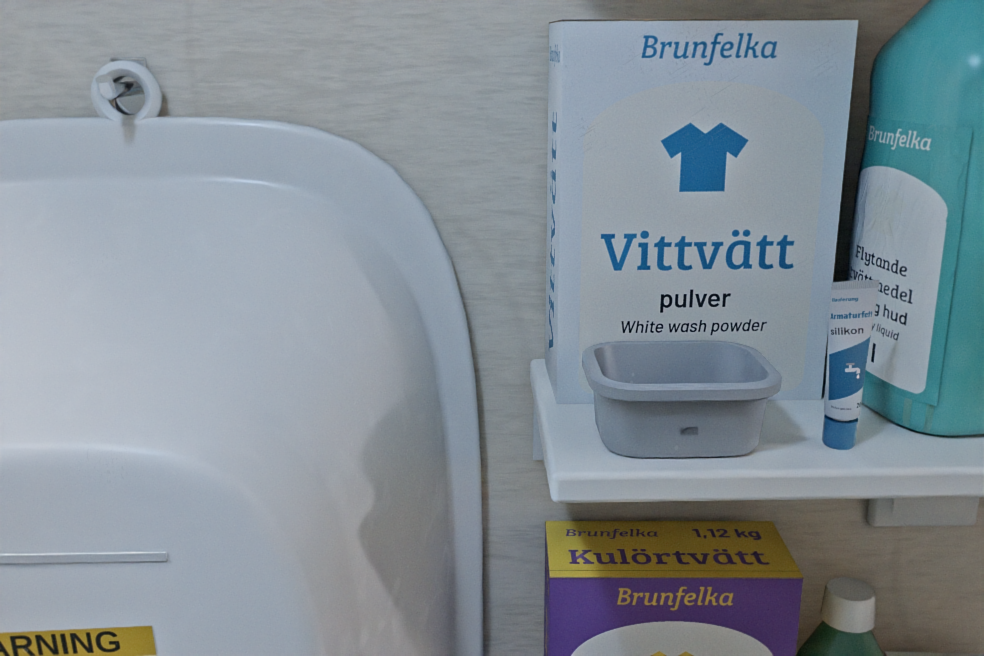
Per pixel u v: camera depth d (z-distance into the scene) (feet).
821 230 1.929
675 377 1.931
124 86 2.035
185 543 1.543
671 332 1.975
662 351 1.919
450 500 2.347
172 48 2.097
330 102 2.137
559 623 2.172
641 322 1.967
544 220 2.222
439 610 2.327
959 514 2.420
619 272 1.935
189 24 2.084
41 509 1.520
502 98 2.143
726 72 1.834
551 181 2.040
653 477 1.693
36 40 2.086
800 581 2.136
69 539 1.537
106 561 1.547
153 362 1.692
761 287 1.957
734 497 1.707
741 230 1.921
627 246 1.921
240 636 1.595
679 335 1.978
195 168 2.107
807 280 1.957
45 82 2.111
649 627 2.172
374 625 1.891
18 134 2.081
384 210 2.145
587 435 1.852
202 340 1.746
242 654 1.605
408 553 2.072
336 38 2.099
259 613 1.583
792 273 1.951
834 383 1.753
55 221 1.996
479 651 2.482
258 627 1.591
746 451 1.746
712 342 1.924
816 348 1.999
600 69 1.824
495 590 2.489
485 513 2.427
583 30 1.803
